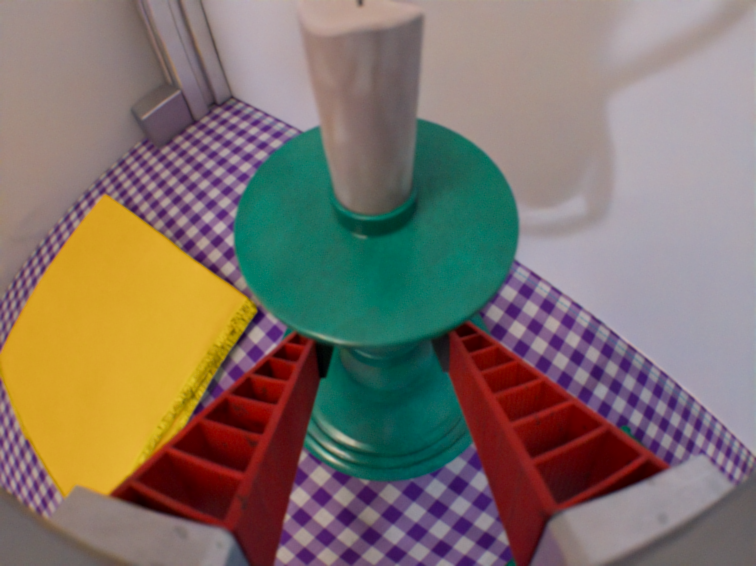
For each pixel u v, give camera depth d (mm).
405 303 52
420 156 66
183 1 179
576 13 78
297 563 122
